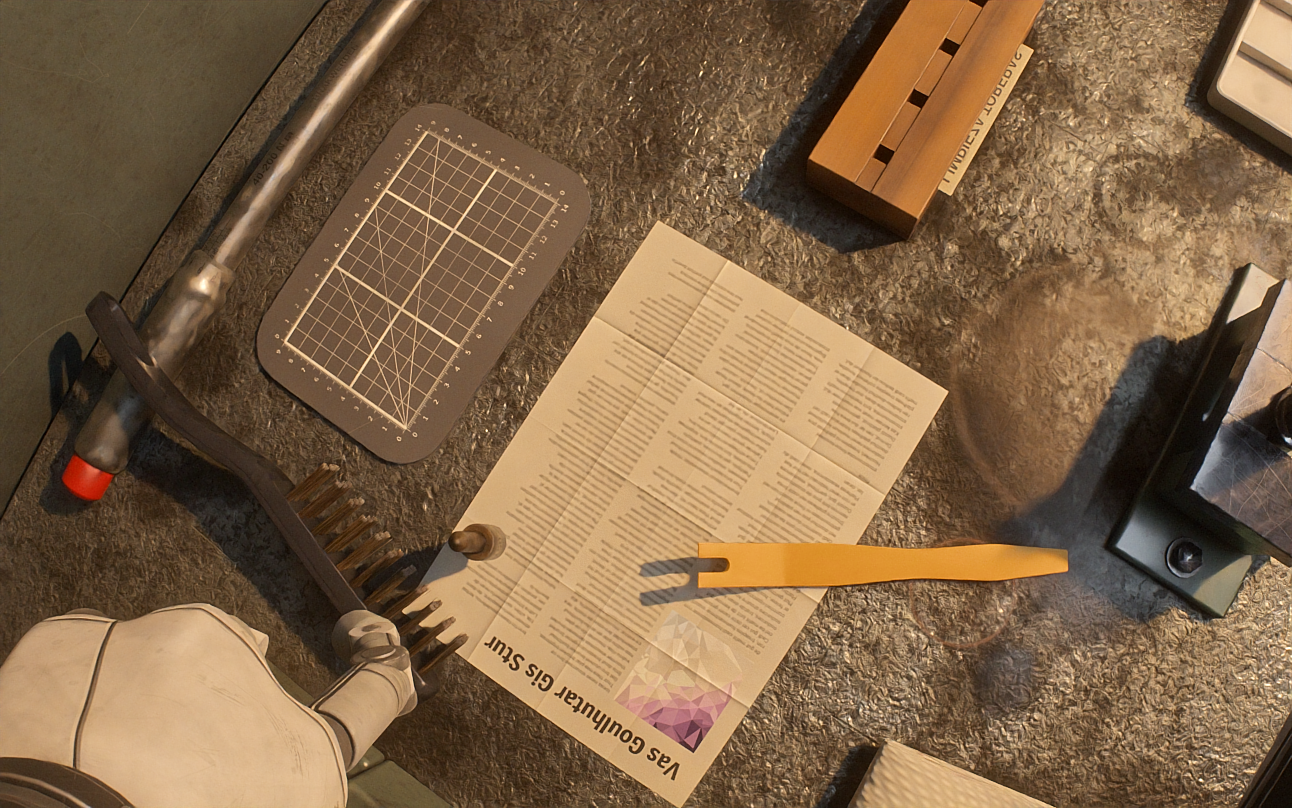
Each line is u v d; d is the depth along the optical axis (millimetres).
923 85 398
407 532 428
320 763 180
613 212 440
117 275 476
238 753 159
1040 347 400
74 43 364
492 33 467
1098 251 403
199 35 431
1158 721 365
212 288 440
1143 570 375
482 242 444
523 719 406
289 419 446
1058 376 397
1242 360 338
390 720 230
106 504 455
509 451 427
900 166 393
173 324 432
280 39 488
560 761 400
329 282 452
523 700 407
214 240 440
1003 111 421
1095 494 386
